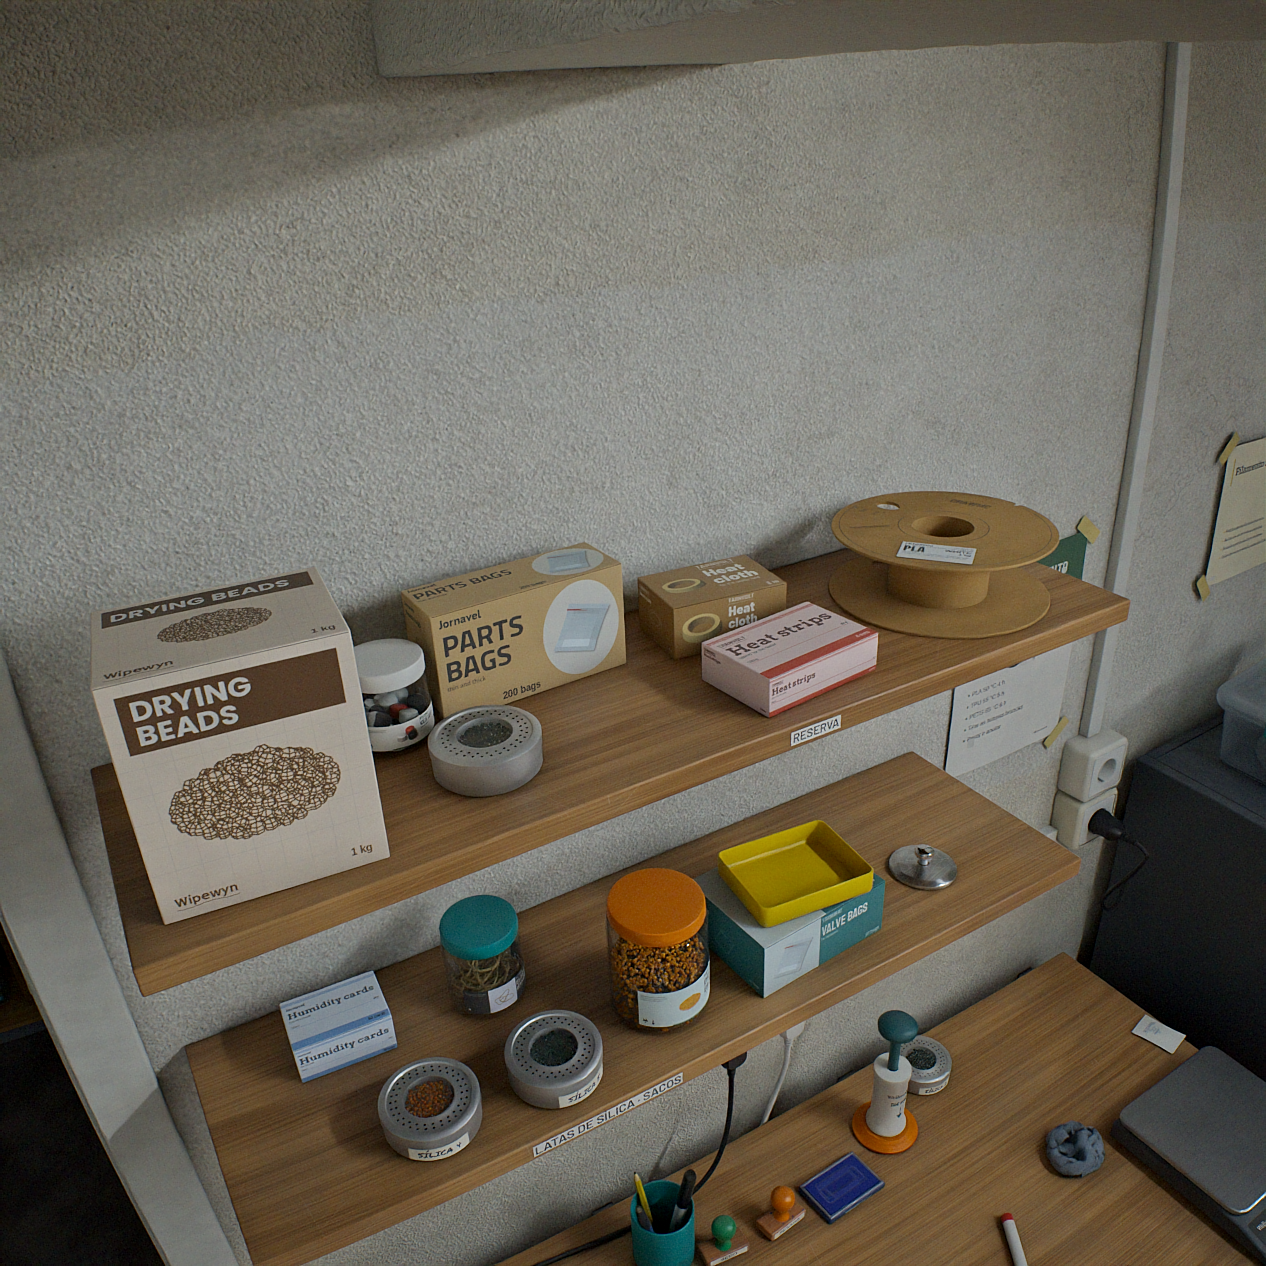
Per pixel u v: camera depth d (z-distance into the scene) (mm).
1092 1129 1278
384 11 671
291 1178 791
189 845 610
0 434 675
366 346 776
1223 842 1409
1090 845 1596
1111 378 1215
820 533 1074
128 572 750
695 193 863
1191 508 1400
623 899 896
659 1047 894
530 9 505
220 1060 901
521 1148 812
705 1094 1334
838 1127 1338
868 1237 1192
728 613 894
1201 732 1560
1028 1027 1463
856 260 970
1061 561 1286
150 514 743
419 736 781
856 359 1013
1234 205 1224
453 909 940
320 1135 828
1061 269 1108
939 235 1008
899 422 1072
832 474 1052
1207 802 1419
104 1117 888
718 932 973
